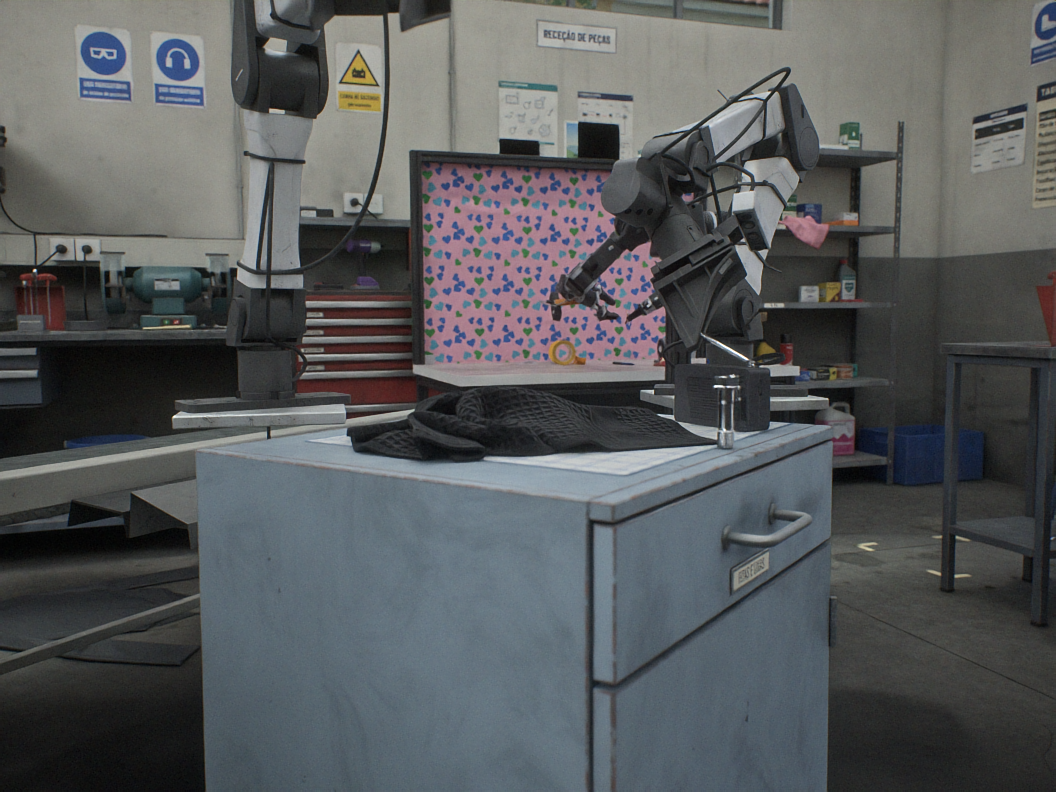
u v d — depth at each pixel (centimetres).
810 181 491.0
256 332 107.3
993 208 485.3
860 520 399.8
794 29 480.4
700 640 74.0
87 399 384.5
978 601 288.8
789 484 90.4
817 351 501.1
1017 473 476.7
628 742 64.3
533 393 90.1
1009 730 200.8
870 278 508.6
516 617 66.5
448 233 357.9
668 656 69.2
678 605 70.2
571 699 64.3
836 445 487.5
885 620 271.1
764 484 84.6
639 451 83.4
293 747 81.7
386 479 72.9
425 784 72.9
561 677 64.6
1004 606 284.0
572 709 64.3
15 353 319.1
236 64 100.7
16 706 216.3
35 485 122.0
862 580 311.1
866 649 248.0
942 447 483.1
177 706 214.9
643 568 65.1
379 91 413.3
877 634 259.5
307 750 80.6
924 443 479.1
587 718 63.7
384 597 73.9
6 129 367.4
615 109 451.2
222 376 401.1
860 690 221.4
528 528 65.3
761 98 121.3
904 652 245.9
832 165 487.1
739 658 81.2
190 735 200.1
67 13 371.2
